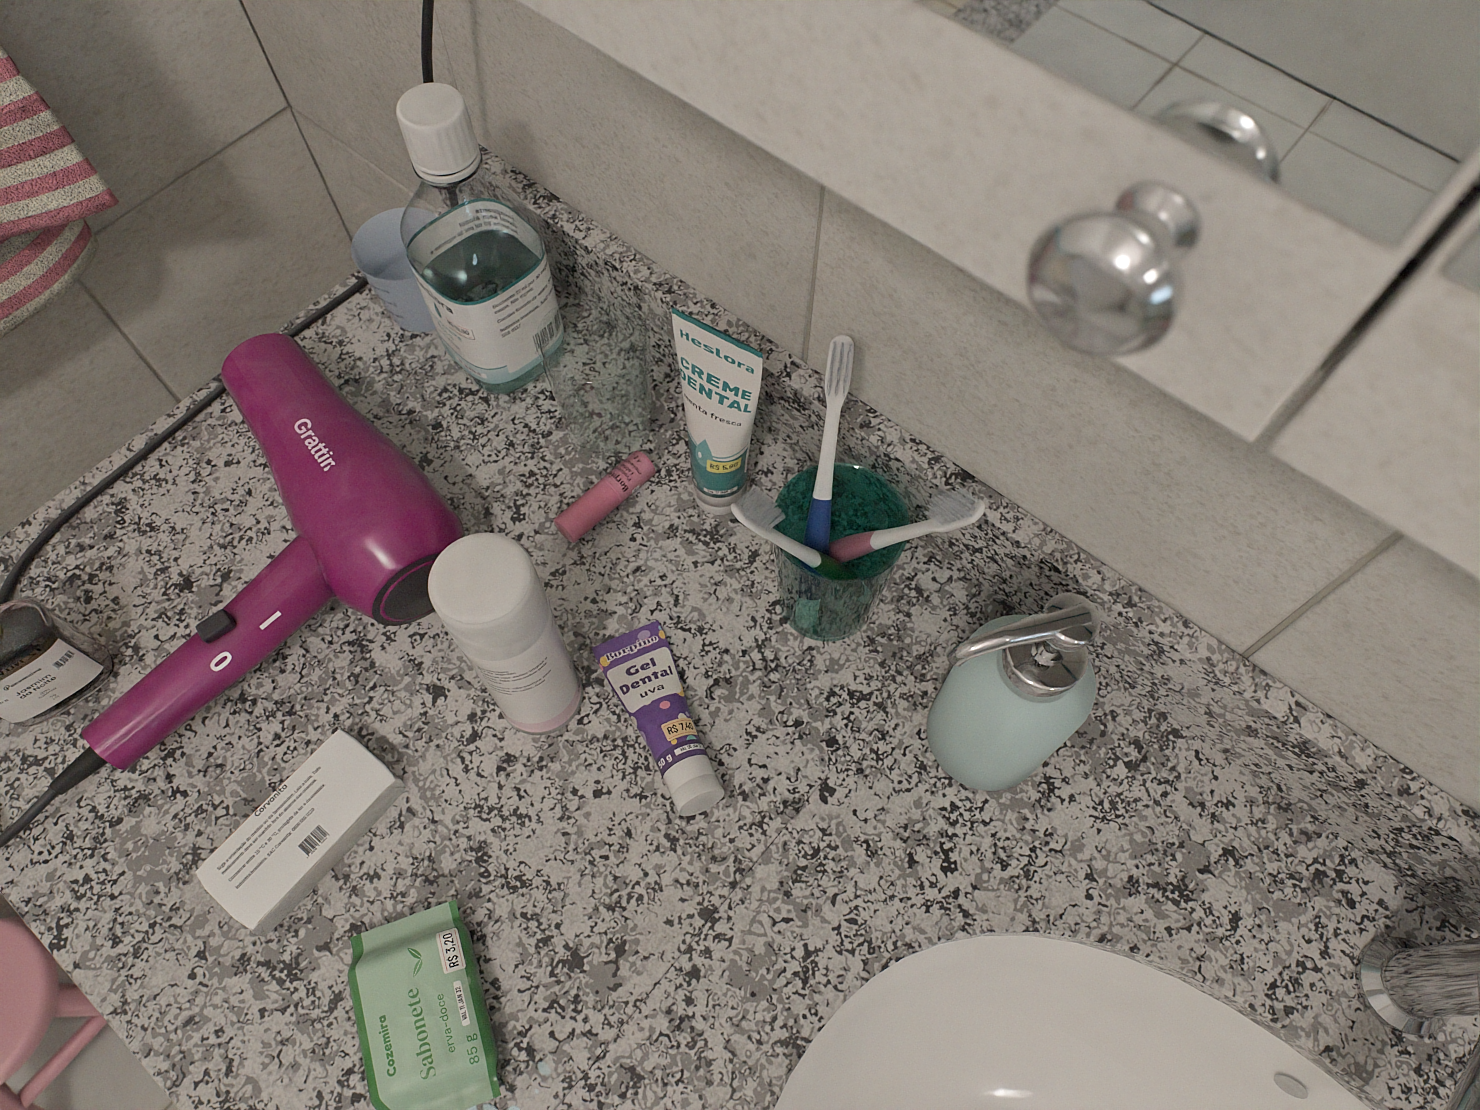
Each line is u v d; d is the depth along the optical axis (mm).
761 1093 510
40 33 717
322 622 624
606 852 563
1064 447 522
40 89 738
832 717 599
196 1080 511
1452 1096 418
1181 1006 582
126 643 617
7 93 625
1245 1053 577
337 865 559
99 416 940
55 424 909
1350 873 560
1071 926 547
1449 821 504
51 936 541
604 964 537
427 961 509
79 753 586
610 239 673
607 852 563
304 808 550
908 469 598
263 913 526
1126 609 555
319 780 557
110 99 781
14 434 884
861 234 510
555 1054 517
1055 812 574
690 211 598
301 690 604
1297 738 529
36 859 559
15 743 588
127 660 612
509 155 697
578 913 548
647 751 589
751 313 632
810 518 568
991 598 634
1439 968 483
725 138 528
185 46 801
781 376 624
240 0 822
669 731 568
